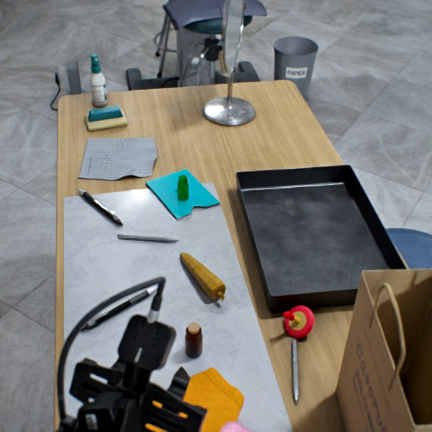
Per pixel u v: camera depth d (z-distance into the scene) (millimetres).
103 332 916
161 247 1065
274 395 839
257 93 1514
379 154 2671
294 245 1075
